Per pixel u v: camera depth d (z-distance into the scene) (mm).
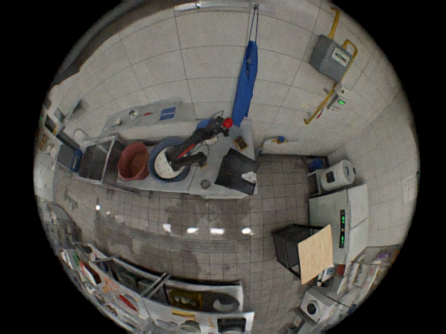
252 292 1173
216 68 645
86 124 797
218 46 485
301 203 1732
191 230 1568
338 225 935
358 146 1119
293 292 1087
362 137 1006
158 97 826
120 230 1430
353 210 778
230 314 505
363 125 882
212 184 913
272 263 1383
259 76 696
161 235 1502
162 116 824
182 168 1231
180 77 684
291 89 763
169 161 620
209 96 887
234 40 444
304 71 574
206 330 341
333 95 686
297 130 1287
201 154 883
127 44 288
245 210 1699
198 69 641
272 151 1849
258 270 1346
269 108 1003
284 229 1478
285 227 1599
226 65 623
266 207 1716
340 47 193
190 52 507
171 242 1477
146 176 1345
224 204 1725
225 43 465
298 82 683
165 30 311
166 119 822
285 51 467
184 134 1393
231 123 854
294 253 1060
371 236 557
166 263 1329
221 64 615
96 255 852
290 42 392
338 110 784
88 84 366
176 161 662
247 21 309
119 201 1625
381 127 560
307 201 1742
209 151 1075
